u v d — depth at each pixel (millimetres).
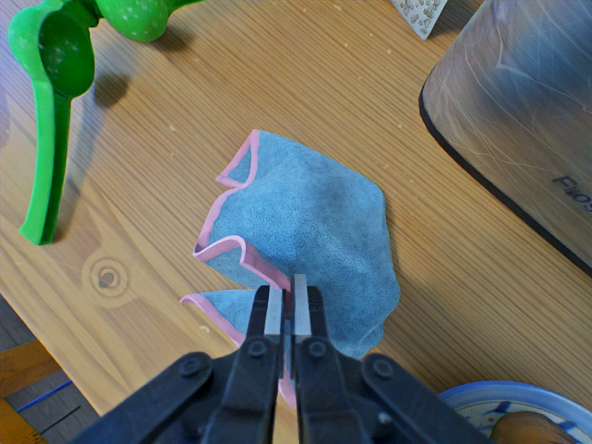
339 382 66
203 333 195
